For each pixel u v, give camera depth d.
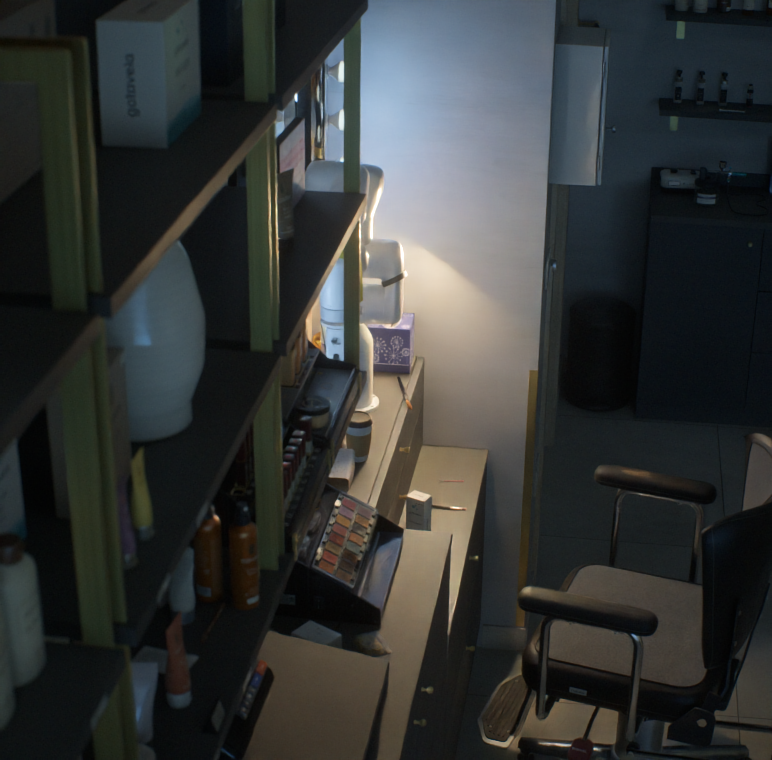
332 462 2.835
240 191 3.013
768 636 4.566
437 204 3.985
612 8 5.630
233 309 2.471
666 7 5.549
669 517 5.208
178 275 1.982
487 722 3.879
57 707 1.528
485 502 4.307
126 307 1.953
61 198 1.424
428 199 3.983
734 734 4.139
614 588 3.838
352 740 2.582
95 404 1.562
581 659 3.565
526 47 3.787
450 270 4.053
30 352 1.381
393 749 2.656
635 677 3.385
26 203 1.757
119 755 1.685
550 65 3.796
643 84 5.728
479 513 4.109
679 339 5.688
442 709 3.430
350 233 2.853
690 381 5.749
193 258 2.677
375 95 3.891
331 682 2.712
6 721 1.497
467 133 3.897
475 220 3.988
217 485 1.981
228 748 2.439
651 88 5.730
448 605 3.382
